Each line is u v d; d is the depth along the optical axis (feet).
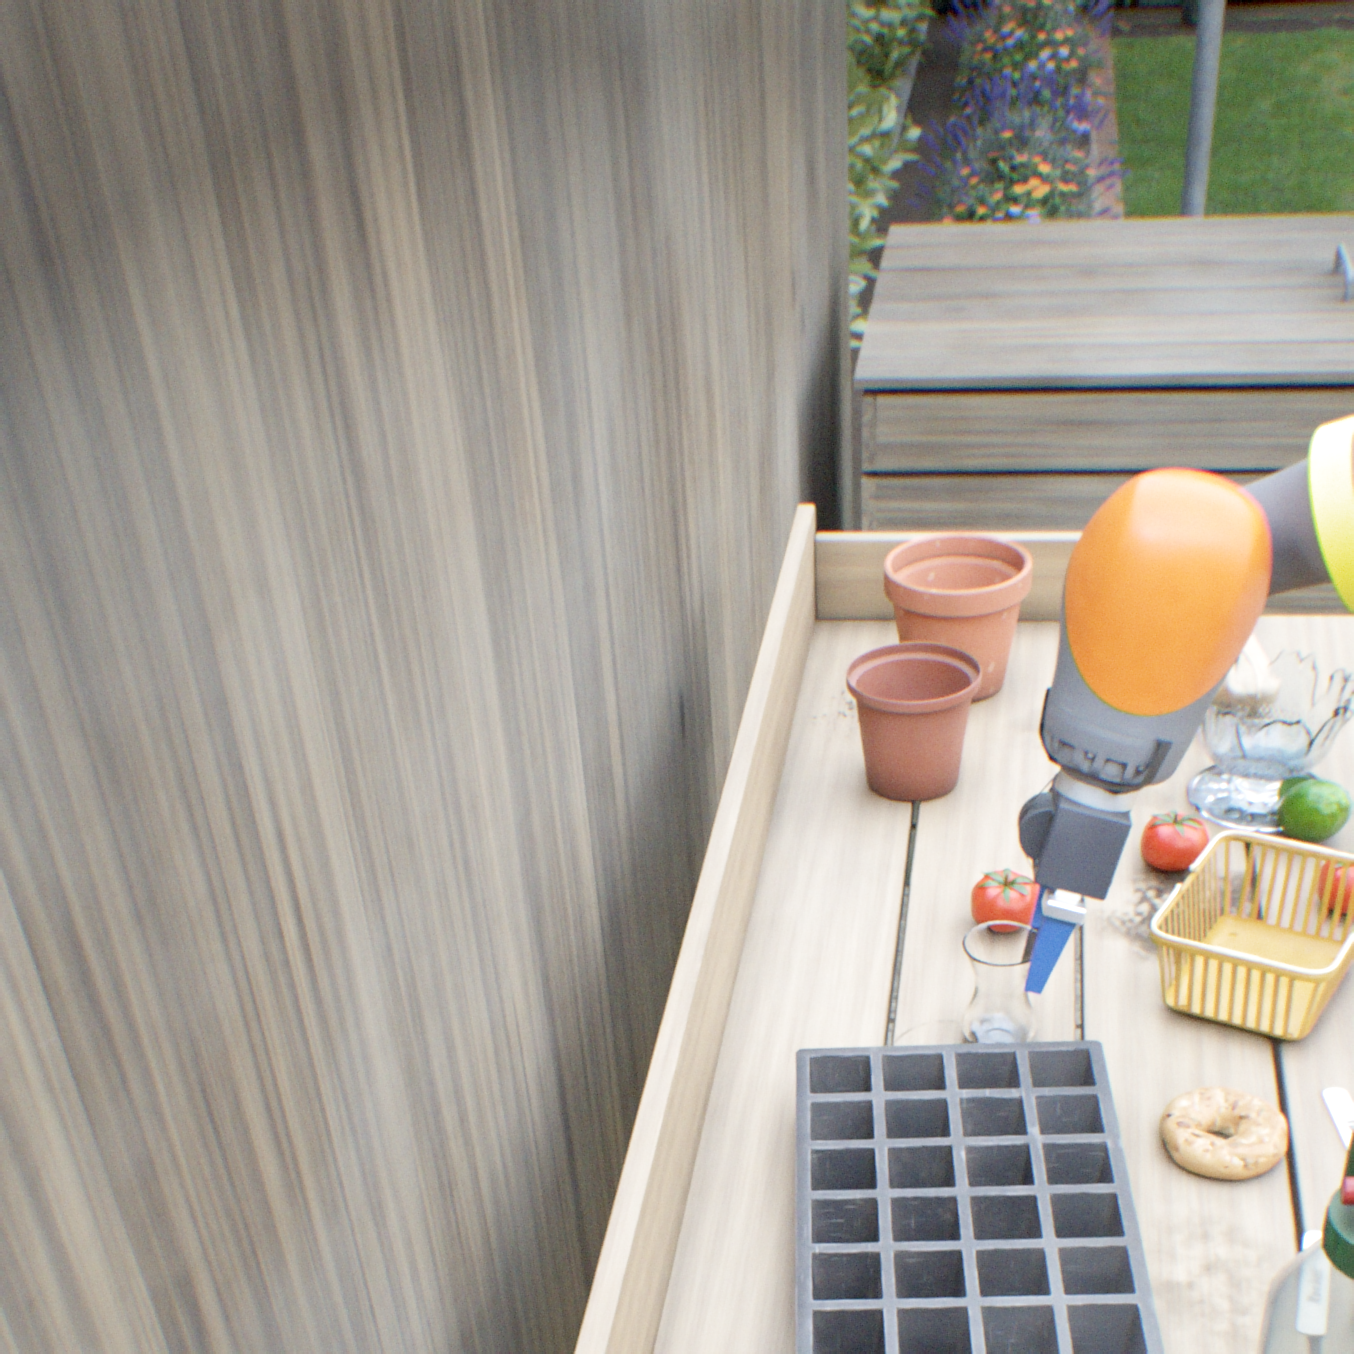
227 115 2.624
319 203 2.985
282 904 2.979
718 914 4.842
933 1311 4.021
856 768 6.055
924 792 5.848
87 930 2.331
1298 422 8.849
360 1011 3.306
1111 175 18.878
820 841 5.739
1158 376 8.792
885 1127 4.488
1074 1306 4.001
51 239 2.159
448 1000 3.901
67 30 2.204
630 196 5.199
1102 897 4.550
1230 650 4.239
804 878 5.590
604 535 5.084
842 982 5.189
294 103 2.874
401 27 3.264
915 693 5.955
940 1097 4.534
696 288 6.266
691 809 6.690
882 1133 4.445
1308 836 5.497
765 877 5.606
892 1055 4.675
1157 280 9.803
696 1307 4.286
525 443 4.251
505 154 3.950
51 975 2.268
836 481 11.272
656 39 5.462
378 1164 3.461
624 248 5.201
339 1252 3.253
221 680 2.643
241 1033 2.818
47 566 2.167
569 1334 5.117
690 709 6.522
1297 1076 4.777
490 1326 4.270
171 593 2.491
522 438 4.230
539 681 4.520
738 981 5.220
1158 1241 4.361
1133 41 26.123
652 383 5.689
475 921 3.993
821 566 6.733
